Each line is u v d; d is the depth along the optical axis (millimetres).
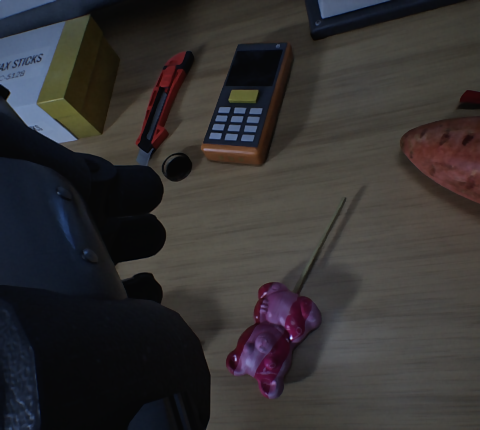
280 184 360
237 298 321
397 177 329
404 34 399
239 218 356
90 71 451
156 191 99
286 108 400
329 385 272
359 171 342
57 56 440
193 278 342
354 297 294
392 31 406
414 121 349
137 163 427
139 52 521
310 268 315
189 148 414
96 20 593
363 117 367
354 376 270
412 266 292
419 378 258
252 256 335
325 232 313
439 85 358
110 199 90
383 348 273
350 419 259
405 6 397
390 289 289
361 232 316
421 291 282
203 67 468
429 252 293
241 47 422
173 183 399
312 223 332
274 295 289
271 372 267
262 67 398
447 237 294
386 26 412
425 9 401
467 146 258
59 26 469
